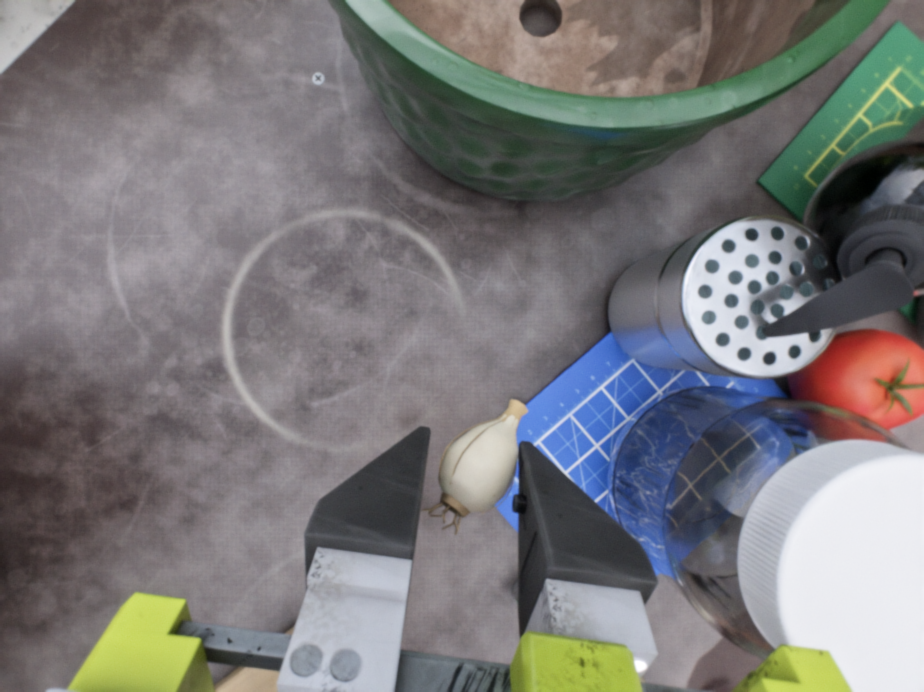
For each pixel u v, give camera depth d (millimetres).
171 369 293
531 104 161
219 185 293
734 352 200
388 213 295
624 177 264
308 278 294
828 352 263
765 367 201
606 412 294
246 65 292
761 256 199
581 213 297
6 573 292
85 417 292
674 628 300
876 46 296
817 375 262
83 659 293
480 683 100
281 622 295
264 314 294
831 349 263
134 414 293
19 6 348
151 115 292
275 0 292
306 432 295
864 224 186
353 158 294
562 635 103
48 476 292
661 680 300
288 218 294
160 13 291
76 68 291
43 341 291
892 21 300
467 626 297
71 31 290
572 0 285
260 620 295
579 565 113
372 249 295
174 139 292
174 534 294
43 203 291
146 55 291
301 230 294
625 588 114
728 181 298
